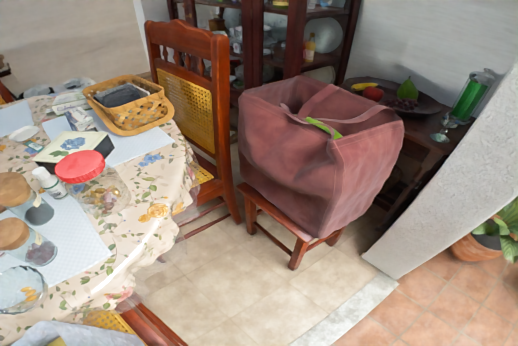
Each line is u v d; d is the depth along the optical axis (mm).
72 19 1945
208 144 980
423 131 901
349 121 709
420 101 1023
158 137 796
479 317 997
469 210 693
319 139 709
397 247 1025
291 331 1007
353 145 600
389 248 1066
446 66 974
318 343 962
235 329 1012
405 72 1124
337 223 853
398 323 1013
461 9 786
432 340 942
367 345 948
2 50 1757
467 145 598
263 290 1150
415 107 1010
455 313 1025
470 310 1028
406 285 1149
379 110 707
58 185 582
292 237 1364
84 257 498
